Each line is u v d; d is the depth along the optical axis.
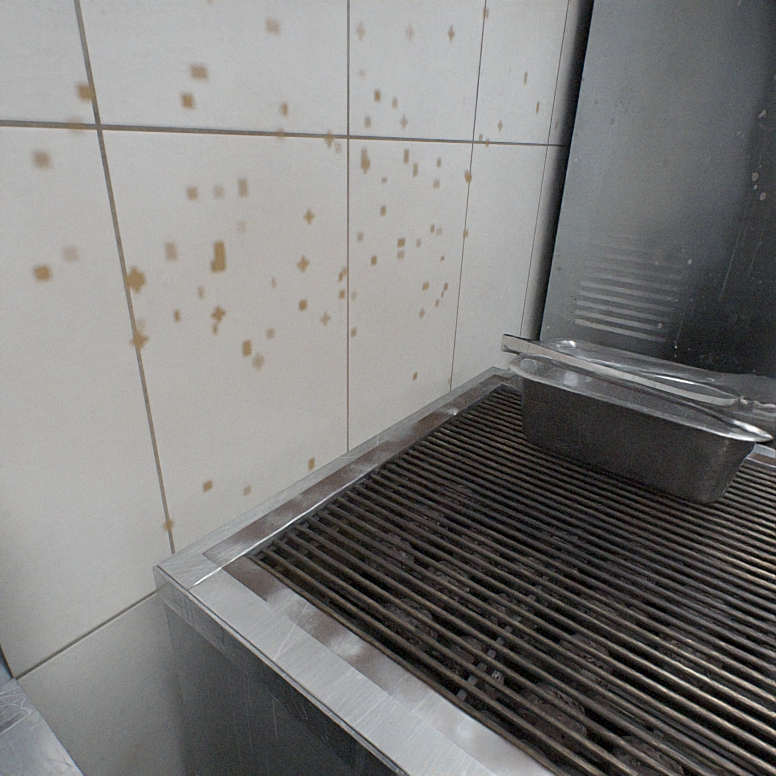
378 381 0.711
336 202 0.557
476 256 0.823
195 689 0.484
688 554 0.489
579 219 0.942
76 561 0.441
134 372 0.434
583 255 0.957
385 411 0.745
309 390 0.608
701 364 0.896
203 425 0.504
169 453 0.483
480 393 0.771
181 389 0.474
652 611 0.425
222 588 0.424
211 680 0.451
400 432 0.660
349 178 0.562
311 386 0.609
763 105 0.743
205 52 0.405
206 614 0.403
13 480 0.384
